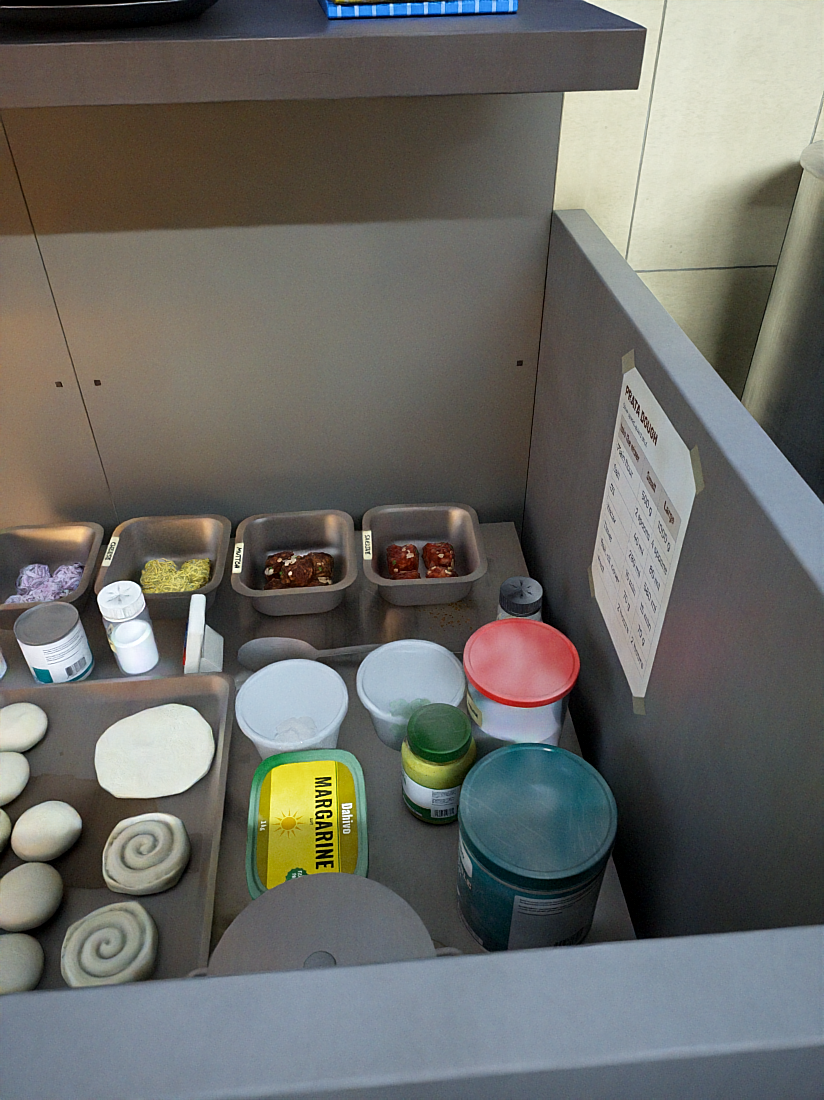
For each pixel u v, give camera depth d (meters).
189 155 0.918
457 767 0.797
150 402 1.103
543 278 1.038
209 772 0.899
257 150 0.920
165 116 0.892
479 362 1.103
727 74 0.909
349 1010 0.283
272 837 0.747
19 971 0.709
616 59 0.609
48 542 1.154
